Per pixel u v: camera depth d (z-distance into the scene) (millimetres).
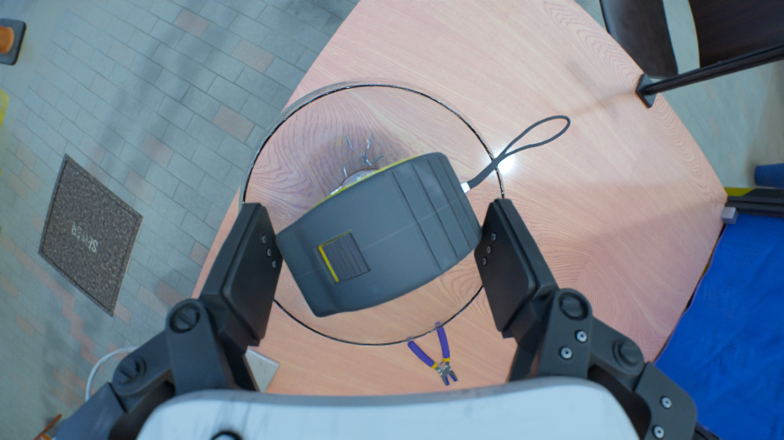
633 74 477
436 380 524
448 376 525
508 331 85
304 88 424
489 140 467
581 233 512
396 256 78
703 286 573
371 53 426
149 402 51
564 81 465
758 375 359
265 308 88
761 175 1400
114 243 1071
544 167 484
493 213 94
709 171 541
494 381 541
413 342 494
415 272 79
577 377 50
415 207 80
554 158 484
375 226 78
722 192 558
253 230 82
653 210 529
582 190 499
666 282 567
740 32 511
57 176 980
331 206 79
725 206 561
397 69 434
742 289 469
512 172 479
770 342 366
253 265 81
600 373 61
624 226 524
